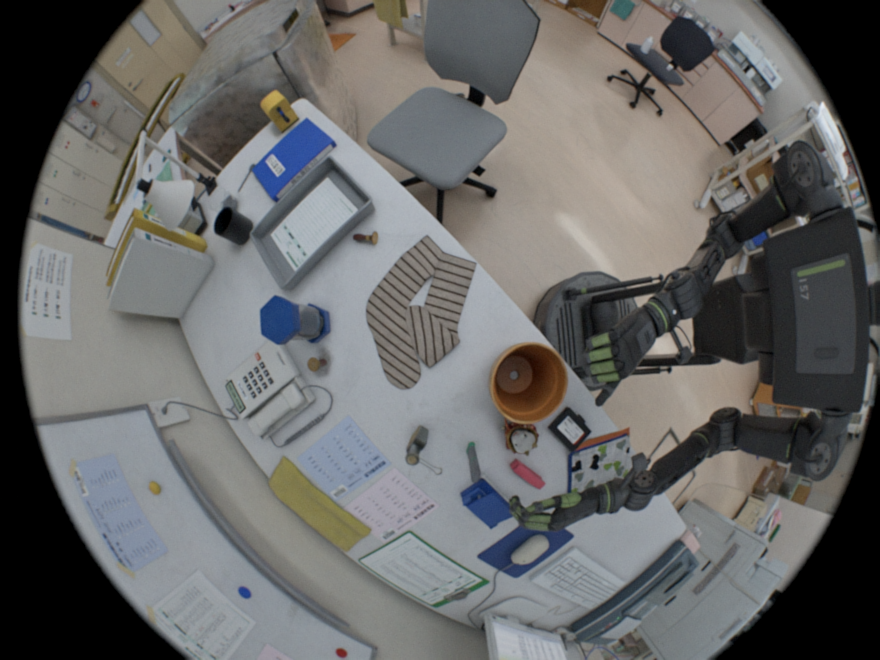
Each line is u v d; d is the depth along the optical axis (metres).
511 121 1.405
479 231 1.335
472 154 0.898
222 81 0.481
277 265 0.580
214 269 0.585
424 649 0.320
